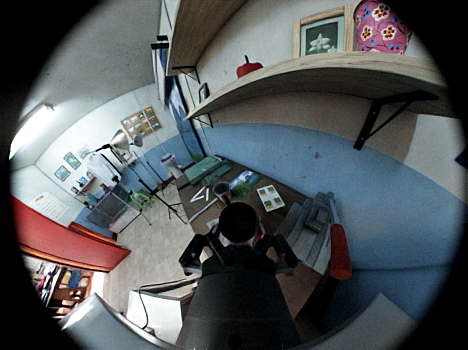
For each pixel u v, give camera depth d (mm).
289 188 445
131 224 1227
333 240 86
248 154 557
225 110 435
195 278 582
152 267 659
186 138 1407
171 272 655
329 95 116
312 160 277
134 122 938
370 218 146
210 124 649
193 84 428
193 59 224
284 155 368
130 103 700
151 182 1753
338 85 61
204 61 241
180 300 147
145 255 772
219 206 443
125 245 836
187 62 231
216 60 215
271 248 265
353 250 239
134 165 1286
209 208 442
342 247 65
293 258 67
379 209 112
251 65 117
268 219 351
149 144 1391
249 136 452
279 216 350
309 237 220
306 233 233
